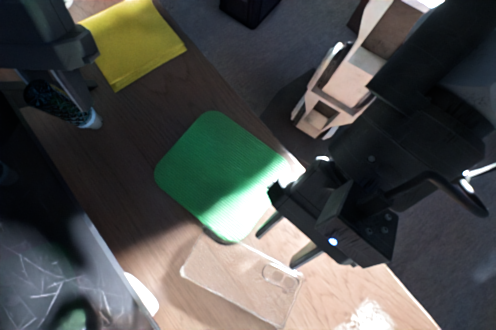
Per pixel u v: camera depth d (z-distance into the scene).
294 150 1.093
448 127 0.145
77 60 0.216
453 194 0.115
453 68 0.149
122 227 0.338
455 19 0.126
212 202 0.345
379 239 0.135
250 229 0.338
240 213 0.343
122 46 0.396
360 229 0.134
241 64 1.380
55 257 0.188
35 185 0.228
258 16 1.370
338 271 0.330
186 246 0.334
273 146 0.369
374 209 0.137
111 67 0.385
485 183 1.250
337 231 0.140
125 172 0.355
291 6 1.477
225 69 1.371
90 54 0.222
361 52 0.560
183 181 0.351
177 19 1.440
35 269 0.164
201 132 0.369
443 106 0.152
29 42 0.199
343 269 0.331
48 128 0.368
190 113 0.378
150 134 0.369
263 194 0.349
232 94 0.387
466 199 0.117
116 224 0.339
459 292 1.129
